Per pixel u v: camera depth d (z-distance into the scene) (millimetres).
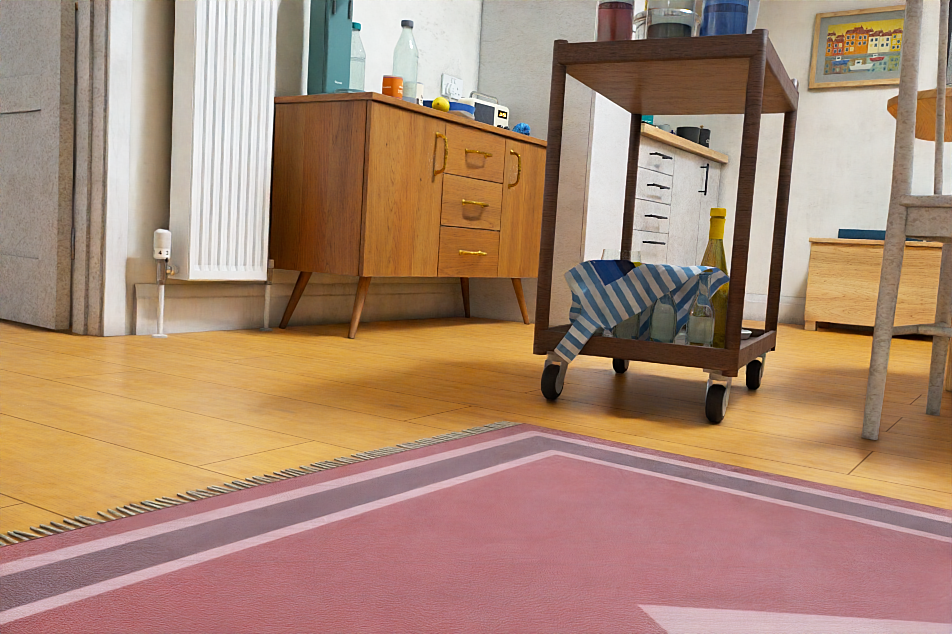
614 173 3776
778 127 4787
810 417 1830
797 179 4741
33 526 899
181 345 2349
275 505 994
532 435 1453
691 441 1510
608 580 828
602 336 1760
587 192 3592
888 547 985
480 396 1831
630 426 1608
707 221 4851
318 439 1352
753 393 2117
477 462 1248
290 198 2844
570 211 3635
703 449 1452
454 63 3708
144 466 1144
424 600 755
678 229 4488
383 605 740
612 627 725
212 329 2737
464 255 3143
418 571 821
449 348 2653
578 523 996
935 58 4372
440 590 779
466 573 823
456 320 3669
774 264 2190
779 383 2326
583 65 1765
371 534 915
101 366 1925
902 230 1619
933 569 923
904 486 1292
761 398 2046
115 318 2455
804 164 4719
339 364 2172
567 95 3626
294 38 2936
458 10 3696
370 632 688
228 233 2612
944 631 766
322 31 2832
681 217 4508
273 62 2693
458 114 3082
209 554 833
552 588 800
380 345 2621
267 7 2663
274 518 949
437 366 2243
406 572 816
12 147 2617
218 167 2563
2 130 2653
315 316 3117
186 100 2476
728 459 1390
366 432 1421
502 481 1154
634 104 2179
